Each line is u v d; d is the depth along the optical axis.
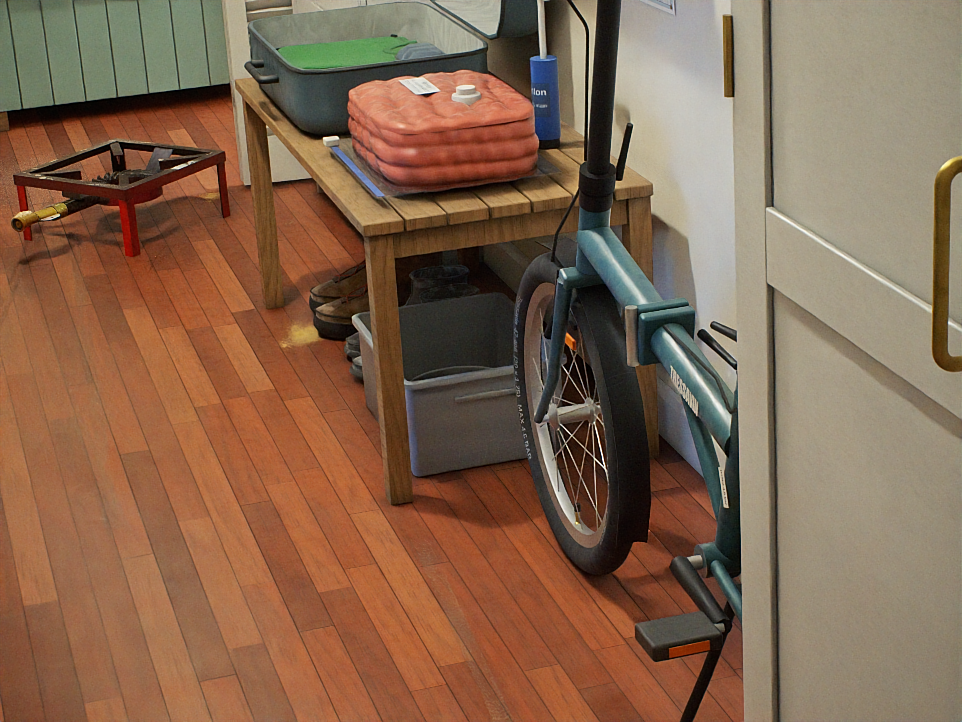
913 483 1.431
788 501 1.655
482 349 3.978
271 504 3.542
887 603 1.503
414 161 3.402
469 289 4.093
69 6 6.098
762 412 1.662
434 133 3.399
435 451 3.600
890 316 1.411
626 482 2.944
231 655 3.048
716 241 3.342
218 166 5.124
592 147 2.844
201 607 3.198
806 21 1.481
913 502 1.436
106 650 3.086
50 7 6.083
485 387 3.587
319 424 3.866
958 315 1.329
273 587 3.247
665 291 3.613
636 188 3.437
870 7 1.381
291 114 3.898
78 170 5.055
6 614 3.216
